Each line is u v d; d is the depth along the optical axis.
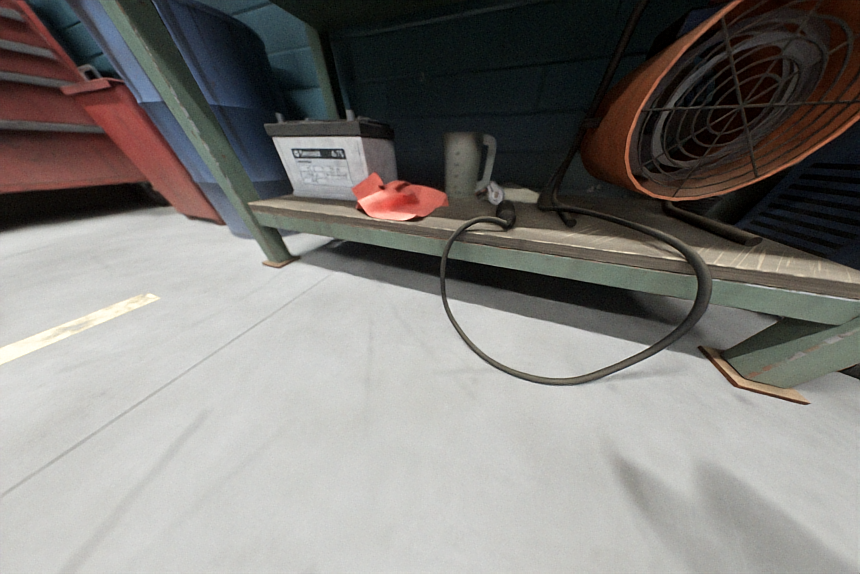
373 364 0.318
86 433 0.238
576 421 0.253
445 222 0.355
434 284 0.509
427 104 0.626
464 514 0.187
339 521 0.183
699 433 0.243
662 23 0.406
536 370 0.311
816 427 0.249
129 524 0.181
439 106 0.618
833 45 0.210
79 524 0.181
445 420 0.252
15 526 0.179
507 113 0.574
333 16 0.484
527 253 0.302
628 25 0.271
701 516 0.187
